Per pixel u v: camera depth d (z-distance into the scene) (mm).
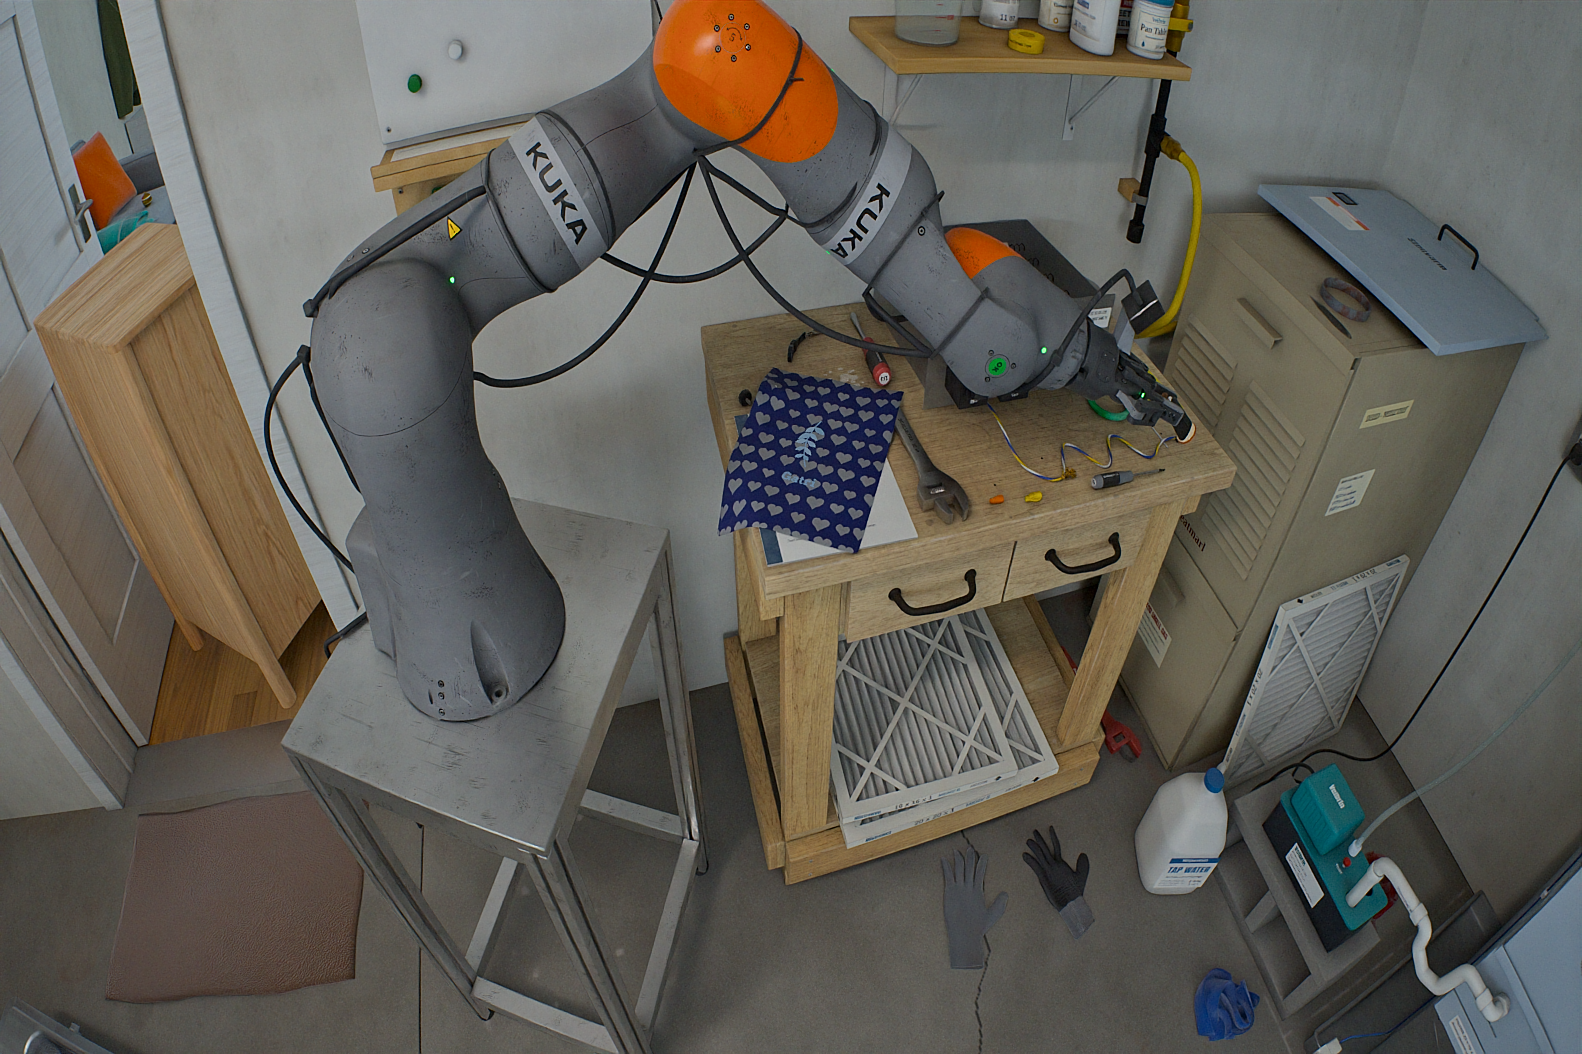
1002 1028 1434
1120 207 1478
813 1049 1412
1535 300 1238
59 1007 1225
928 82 1233
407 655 863
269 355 1150
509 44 1008
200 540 1492
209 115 909
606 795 1601
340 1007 1384
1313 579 1477
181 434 1409
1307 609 1499
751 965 1518
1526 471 1325
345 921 1500
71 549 1501
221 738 1763
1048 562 1208
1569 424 1194
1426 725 1683
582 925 921
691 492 1591
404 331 647
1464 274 1298
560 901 866
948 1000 1474
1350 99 1455
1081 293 1288
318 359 644
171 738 1748
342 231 1085
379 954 1470
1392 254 1304
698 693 1944
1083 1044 1405
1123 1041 1403
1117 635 1438
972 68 1014
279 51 904
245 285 1071
